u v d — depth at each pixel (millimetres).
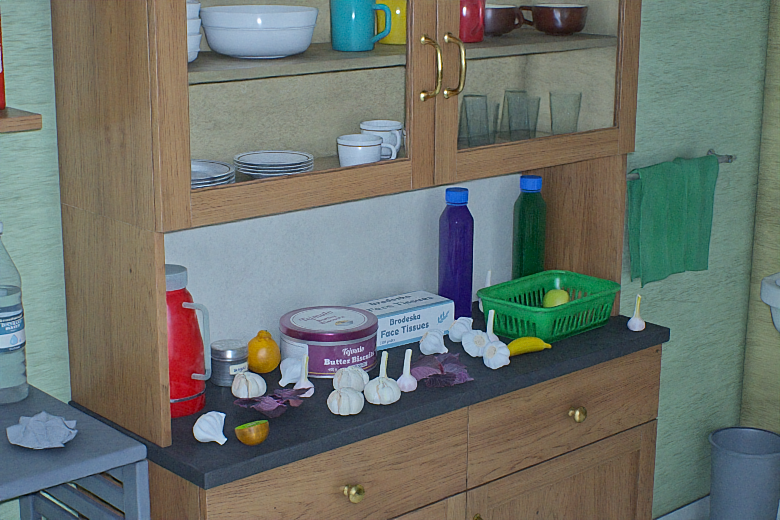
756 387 3909
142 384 2246
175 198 2132
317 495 2318
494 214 3078
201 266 2565
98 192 2252
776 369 3849
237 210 2217
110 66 2160
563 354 2720
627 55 2807
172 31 2070
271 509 2255
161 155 2100
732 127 3668
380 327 2726
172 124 2102
